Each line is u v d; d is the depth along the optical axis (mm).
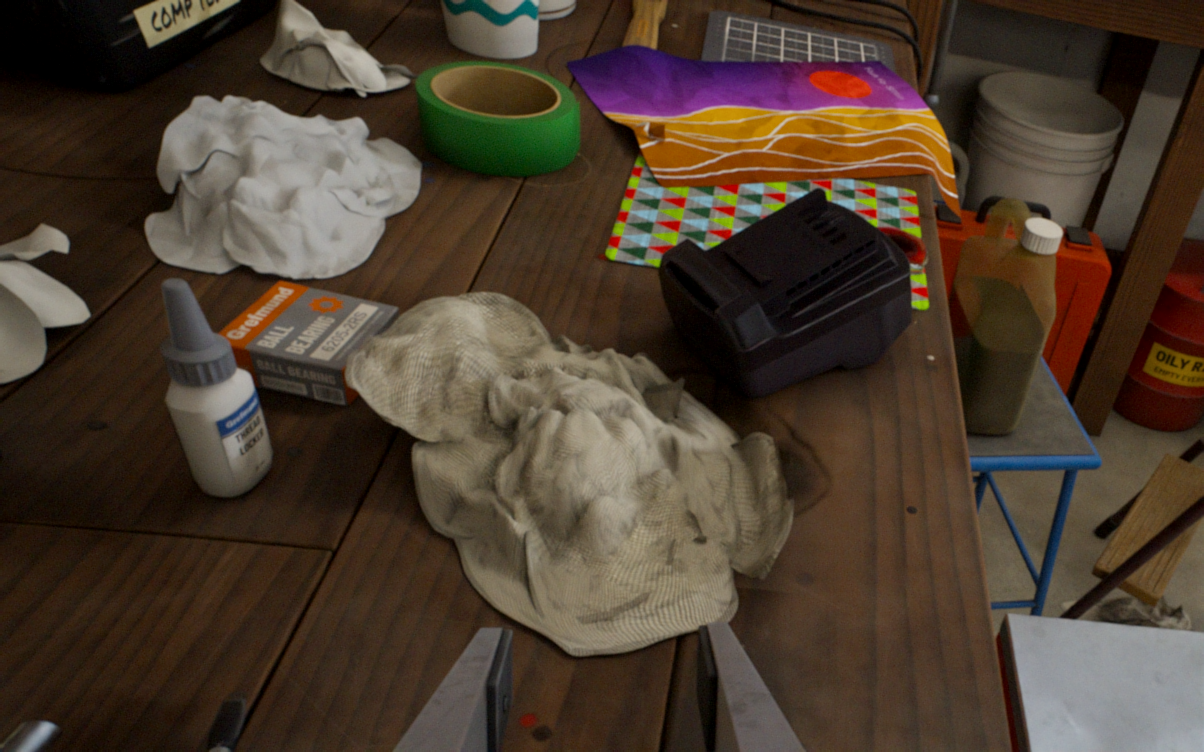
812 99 884
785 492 484
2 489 426
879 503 527
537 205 671
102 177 591
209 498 442
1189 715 598
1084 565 1972
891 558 499
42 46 637
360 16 819
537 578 440
